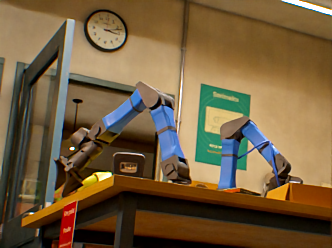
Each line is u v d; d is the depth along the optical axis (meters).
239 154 5.894
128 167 2.369
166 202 2.246
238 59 6.088
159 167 5.565
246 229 2.752
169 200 2.252
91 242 2.893
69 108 8.726
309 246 3.085
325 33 6.453
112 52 5.570
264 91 6.142
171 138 2.614
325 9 5.375
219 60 5.999
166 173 2.552
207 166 5.740
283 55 6.313
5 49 5.199
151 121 9.077
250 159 5.937
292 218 2.445
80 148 2.832
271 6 6.005
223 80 5.976
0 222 4.926
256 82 6.123
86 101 8.459
